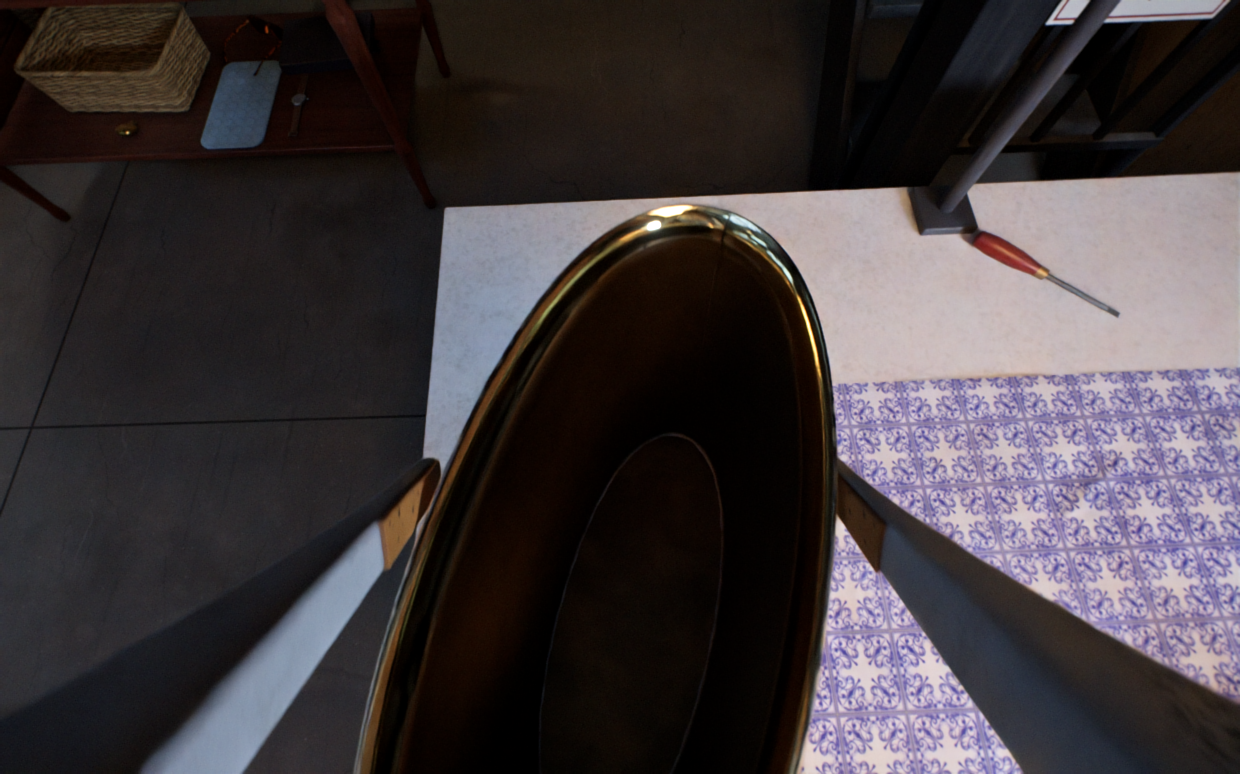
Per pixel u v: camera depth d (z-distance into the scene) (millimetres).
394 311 1489
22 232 1611
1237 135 1157
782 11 1863
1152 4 943
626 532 277
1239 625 485
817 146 1531
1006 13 789
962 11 828
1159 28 1314
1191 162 1250
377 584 1241
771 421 184
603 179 1630
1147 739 61
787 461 161
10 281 1552
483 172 1650
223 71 1512
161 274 1548
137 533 1294
